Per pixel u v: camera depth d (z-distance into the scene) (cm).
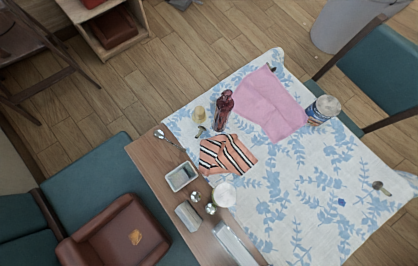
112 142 116.2
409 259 146.7
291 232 78.5
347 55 111.1
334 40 180.1
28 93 143.6
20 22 115.8
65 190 108.0
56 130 164.5
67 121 166.9
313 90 130.2
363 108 178.6
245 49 193.6
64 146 160.9
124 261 91.1
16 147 149.9
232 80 97.2
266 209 80.6
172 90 178.4
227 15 204.8
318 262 75.7
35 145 160.5
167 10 204.2
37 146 160.3
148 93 176.8
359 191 83.9
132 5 177.6
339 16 164.0
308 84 131.4
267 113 91.9
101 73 181.0
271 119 91.9
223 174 84.0
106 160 113.1
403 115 106.2
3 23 131.9
